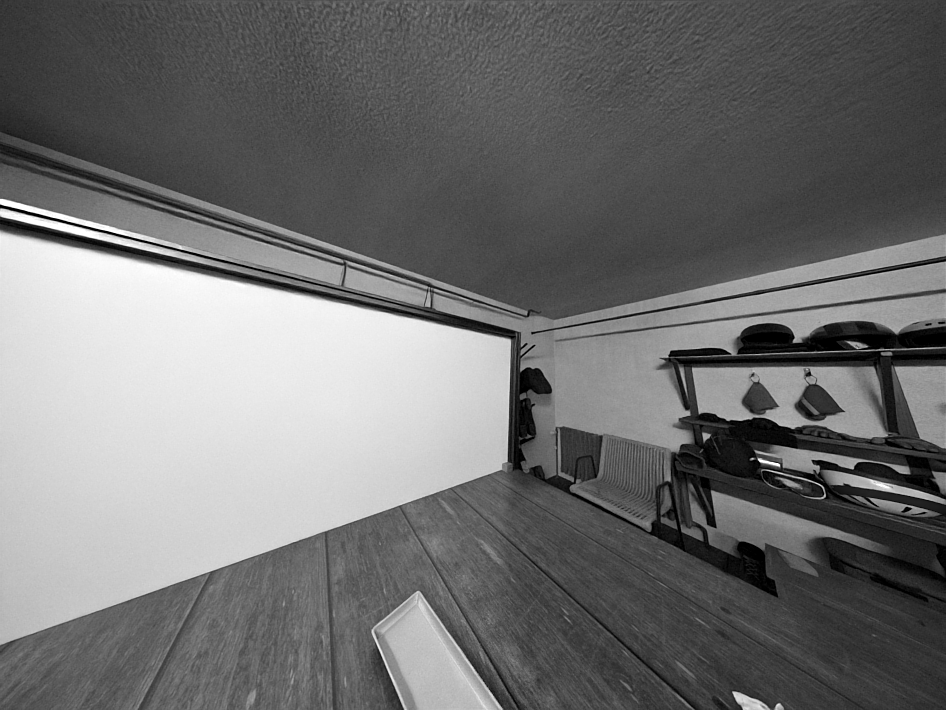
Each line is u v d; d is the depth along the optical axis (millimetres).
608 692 289
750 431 1200
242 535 467
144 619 349
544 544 544
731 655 335
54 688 272
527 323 2444
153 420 414
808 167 746
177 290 453
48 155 793
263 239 1134
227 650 315
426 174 833
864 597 744
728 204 911
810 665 327
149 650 312
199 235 996
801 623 385
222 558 446
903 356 1032
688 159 736
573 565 486
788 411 1285
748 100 579
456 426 849
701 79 543
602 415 2122
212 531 442
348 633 342
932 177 761
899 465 1019
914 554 963
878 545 1025
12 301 346
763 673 316
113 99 637
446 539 546
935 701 294
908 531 753
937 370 989
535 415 2316
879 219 955
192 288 466
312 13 468
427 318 820
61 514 349
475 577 447
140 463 400
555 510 687
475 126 666
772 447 1308
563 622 371
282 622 353
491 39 493
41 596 332
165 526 408
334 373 612
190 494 431
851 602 721
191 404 446
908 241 1084
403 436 713
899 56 492
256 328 522
